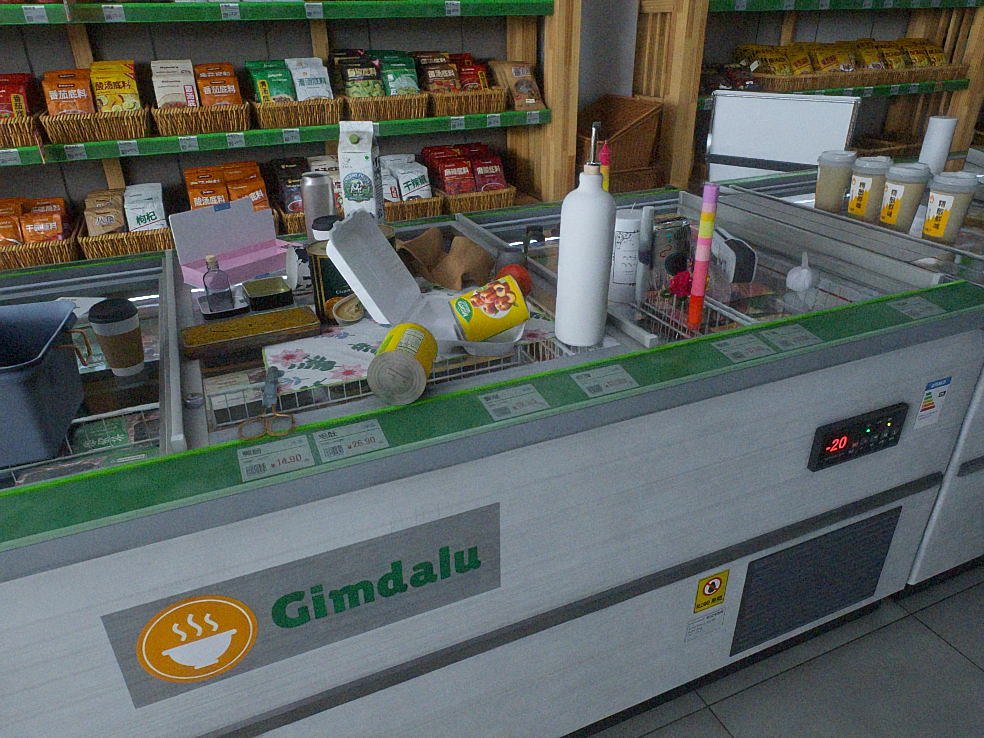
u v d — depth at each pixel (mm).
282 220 2651
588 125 3170
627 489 1051
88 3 2171
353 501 856
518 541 1003
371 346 1054
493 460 919
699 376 972
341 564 890
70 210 2667
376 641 973
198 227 1314
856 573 1442
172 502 734
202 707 897
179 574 801
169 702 872
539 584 1061
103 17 2094
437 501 910
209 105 2360
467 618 1028
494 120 2718
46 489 743
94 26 2460
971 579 1726
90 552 713
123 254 2400
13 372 766
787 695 1442
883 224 1660
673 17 2905
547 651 1139
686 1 2816
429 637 1013
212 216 1331
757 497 1194
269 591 862
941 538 1539
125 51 2527
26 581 730
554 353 1402
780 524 1258
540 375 951
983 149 2202
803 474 1221
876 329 1099
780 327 1092
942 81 3597
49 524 703
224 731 923
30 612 747
